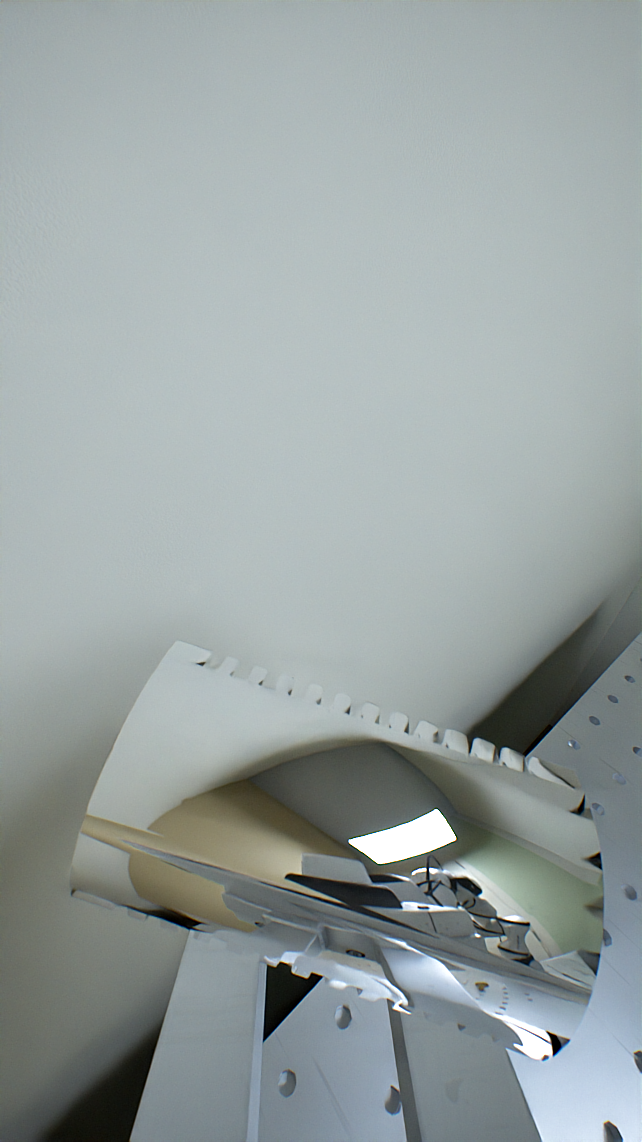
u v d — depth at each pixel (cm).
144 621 16.5
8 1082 27.6
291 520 18.9
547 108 16.8
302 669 25.8
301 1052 31.6
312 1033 32.4
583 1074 31.3
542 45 15.2
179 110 9.9
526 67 15.3
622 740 51.9
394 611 29.9
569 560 54.8
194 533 16.0
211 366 13.3
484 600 41.1
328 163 12.6
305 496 18.7
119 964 29.5
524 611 52.9
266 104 10.9
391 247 15.3
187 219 11.1
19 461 11.3
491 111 15.2
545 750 50.5
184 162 10.5
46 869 19.9
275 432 16.1
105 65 8.9
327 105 11.8
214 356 13.2
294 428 16.5
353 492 20.7
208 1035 5.5
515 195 17.9
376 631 29.6
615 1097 30.5
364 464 20.2
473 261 18.3
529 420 28.7
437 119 14.1
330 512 20.3
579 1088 30.7
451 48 13.2
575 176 19.7
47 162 9.0
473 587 37.5
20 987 23.2
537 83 15.9
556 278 22.7
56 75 8.5
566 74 16.6
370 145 13.1
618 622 122.7
